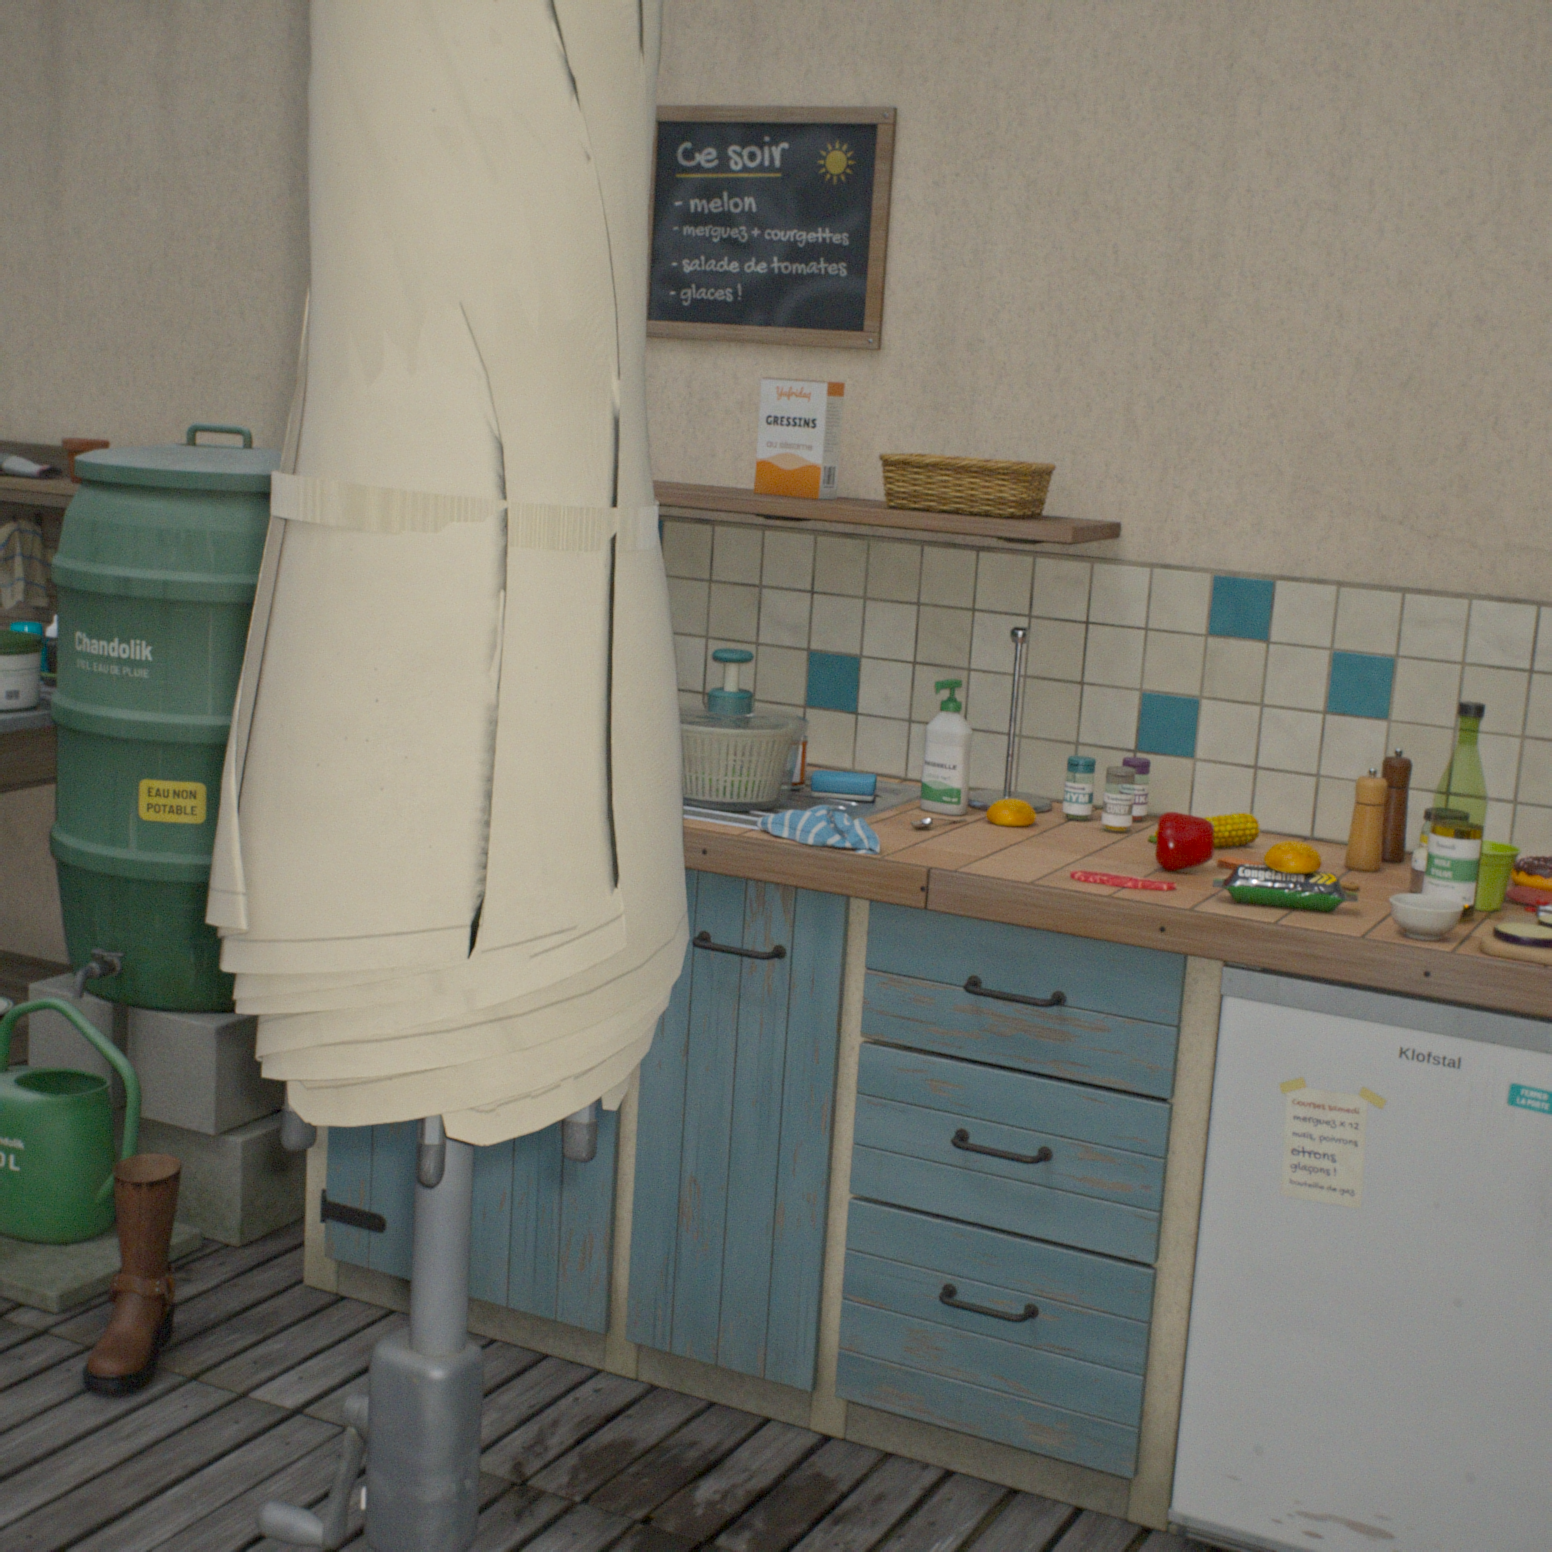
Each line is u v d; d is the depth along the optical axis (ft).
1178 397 11.872
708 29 12.793
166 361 14.832
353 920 4.394
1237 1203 10.045
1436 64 11.085
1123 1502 10.697
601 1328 11.805
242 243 14.434
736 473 13.083
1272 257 11.560
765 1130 11.206
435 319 4.334
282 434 14.492
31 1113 12.685
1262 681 11.778
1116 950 10.261
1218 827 11.312
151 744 12.782
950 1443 11.068
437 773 4.340
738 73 12.747
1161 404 11.917
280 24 14.083
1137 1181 10.363
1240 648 11.805
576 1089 4.678
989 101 12.117
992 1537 10.487
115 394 15.060
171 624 12.668
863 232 12.506
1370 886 10.716
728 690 11.738
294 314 14.326
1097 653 12.156
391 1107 4.552
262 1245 13.302
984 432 12.376
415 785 4.344
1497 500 11.226
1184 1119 10.295
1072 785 11.816
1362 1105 9.734
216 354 14.643
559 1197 11.815
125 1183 11.572
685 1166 11.443
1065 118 11.945
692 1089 11.364
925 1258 10.903
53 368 15.270
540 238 4.340
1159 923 10.018
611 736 4.485
